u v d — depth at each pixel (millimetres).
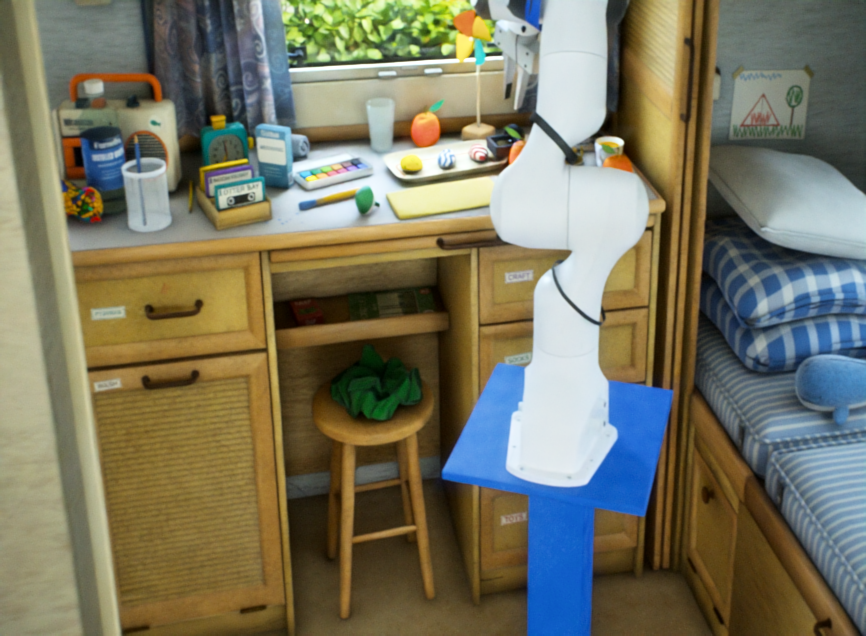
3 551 497
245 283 2269
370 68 2645
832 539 2060
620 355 2521
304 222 2282
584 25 1776
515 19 2280
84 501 540
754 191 2505
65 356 518
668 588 2699
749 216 2490
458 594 2678
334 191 2422
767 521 2223
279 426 2383
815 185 2523
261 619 2563
